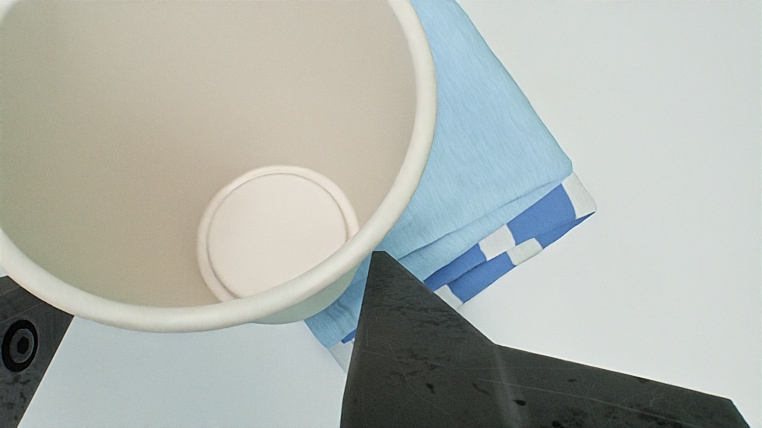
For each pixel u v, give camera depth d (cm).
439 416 5.4
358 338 7.0
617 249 29.8
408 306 8.0
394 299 8.3
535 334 29.3
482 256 28.7
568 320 29.3
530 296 29.6
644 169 30.4
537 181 28.2
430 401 5.6
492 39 32.2
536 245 29.5
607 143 30.8
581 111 31.2
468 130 29.3
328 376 29.6
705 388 28.4
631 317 29.2
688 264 29.4
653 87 31.1
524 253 29.3
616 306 29.3
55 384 30.4
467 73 29.2
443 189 29.0
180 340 30.4
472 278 29.1
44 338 9.9
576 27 32.0
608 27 31.9
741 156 30.2
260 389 29.7
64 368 30.5
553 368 6.1
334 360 29.7
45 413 30.2
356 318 27.9
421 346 6.7
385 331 7.2
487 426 5.3
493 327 29.5
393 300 8.2
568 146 30.9
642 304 29.2
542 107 31.3
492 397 5.6
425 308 7.9
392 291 8.6
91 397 30.2
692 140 30.5
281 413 29.4
